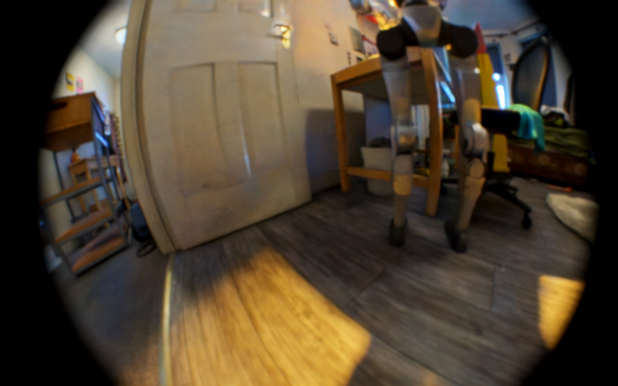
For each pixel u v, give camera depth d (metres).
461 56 0.255
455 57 0.284
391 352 0.198
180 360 0.154
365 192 1.020
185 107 0.475
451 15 1.052
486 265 0.298
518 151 0.765
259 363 0.197
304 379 0.170
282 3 0.547
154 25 0.238
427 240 0.494
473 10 0.743
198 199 0.586
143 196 0.447
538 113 0.215
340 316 0.305
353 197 0.968
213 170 0.613
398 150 0.444
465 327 0.180
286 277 0.443
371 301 0.330
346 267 0.458
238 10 0.446
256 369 0.183
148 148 0.408
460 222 0.406
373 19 1.176
